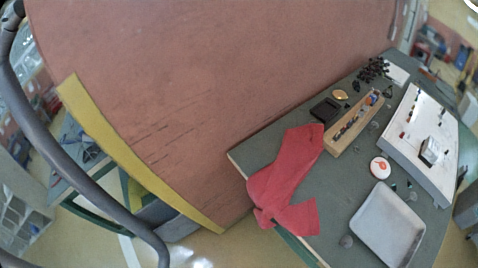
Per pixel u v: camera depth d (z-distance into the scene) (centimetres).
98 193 39.5
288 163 47.0
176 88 31.8
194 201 61.2
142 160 35.9
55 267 56.7
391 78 74.1
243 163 50.1
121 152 30.4
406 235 28.9
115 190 130.8
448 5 201.3
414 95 58.5
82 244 89.2
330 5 41.3
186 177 50.1
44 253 60.2
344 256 30.5
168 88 30.6
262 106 52.5
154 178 41.2
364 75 69.3
